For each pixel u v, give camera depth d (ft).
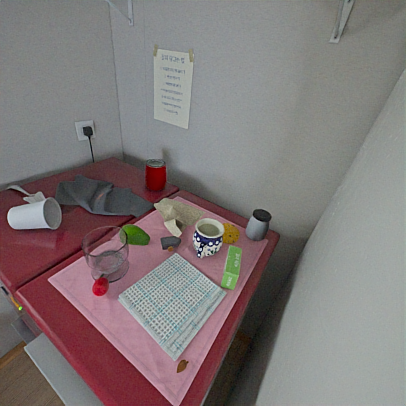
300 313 1.252
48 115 2.715
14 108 2.406
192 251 2.034
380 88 1.738
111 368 1.218
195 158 3.094
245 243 2.221
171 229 2.117
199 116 2.766
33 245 1.862
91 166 3.203
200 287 1.687
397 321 0.435
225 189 3.033
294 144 2.278
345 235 1.075
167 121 3.084
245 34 2.098
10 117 2.407
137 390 1.153
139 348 1.312
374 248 0.689
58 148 2.974
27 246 1.846
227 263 1.706
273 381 1.155
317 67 1.902
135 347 1.315
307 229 2.606
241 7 2.023
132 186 2.879
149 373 1.217
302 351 0.917
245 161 2.677
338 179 2.188
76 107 2.963
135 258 1.882
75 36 2.628
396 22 1.549
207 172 3.081
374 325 0.504
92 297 1.541
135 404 1.106
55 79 2.627
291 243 2.813
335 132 2.032
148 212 2.453
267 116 2.308
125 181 2.964
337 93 1.902
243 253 2.097
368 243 0.753
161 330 1.387
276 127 2.305
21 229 1.997
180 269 1.808
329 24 1.744
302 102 2.076
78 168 3.102
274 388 1.076
